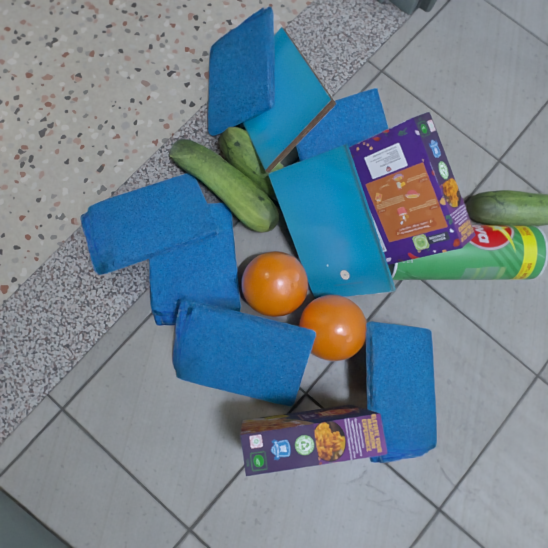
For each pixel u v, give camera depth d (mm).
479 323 575
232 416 546
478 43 656
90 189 597
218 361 524
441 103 634
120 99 624
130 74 632
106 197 595
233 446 539
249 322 493
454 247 436
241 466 535
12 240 581
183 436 540
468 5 668
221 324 500
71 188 597
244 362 518
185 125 618
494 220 570
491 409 554
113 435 538
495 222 573
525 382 561
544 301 582
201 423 543
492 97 638
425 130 423
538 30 663
